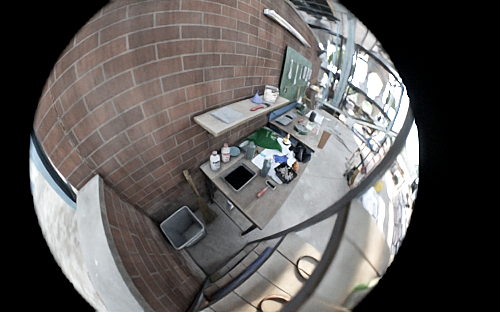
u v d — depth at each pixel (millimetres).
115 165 467
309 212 1463
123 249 286
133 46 220
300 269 323
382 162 84
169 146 683
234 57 569
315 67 1642
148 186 725
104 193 395
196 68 488
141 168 612
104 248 192
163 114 536
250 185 901
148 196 772
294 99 1617
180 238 1131
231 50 521
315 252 356
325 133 2144
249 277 328
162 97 476
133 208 676
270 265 356
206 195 1468
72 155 230
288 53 789
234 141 1173
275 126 1390
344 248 102
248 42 531
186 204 1250
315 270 116
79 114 200
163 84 437
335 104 4429
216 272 929
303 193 1688
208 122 639
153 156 635
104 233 229
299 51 920
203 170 984
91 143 308
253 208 781
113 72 235
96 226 233
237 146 1181
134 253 337
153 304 147
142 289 184
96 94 229
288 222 1400
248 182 887
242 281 330
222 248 1211
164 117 550
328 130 3175
